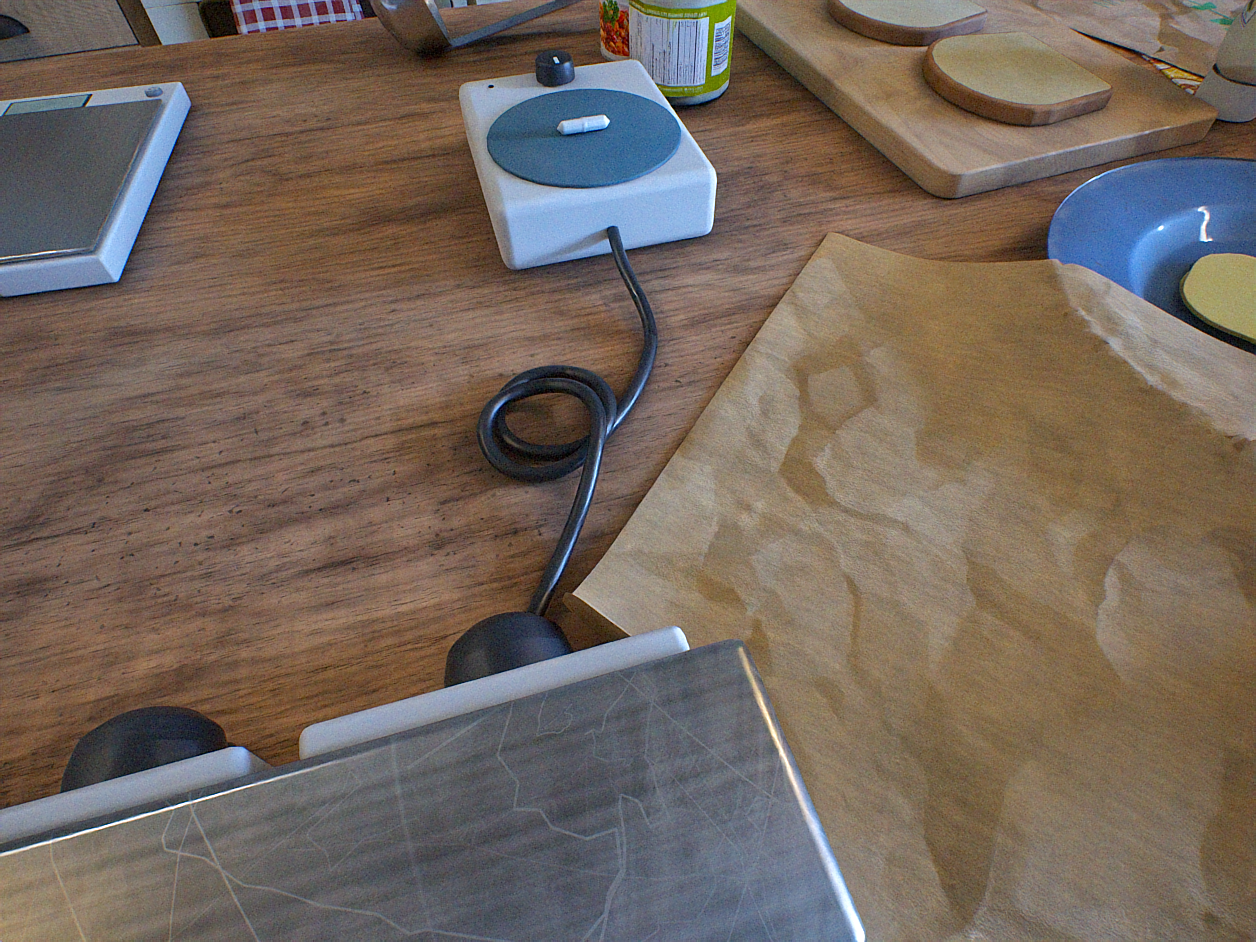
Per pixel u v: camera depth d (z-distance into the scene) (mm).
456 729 136
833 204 422
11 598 266
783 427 313
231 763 139
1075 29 575
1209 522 269
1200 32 568
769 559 271
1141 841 210
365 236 408
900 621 255
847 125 482
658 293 373
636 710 138
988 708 235
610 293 373
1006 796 218
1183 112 453
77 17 1399
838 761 225
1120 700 236
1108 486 284
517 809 127
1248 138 467
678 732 135
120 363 345
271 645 253
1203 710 233
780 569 269
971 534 277
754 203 424
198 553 278
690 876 120
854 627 254
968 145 429
